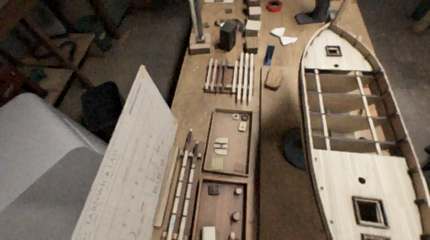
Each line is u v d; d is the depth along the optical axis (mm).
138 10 2467
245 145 649
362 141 374
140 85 449
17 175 582
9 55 1634
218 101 745
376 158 353
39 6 1906
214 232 512
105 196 354
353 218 312
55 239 781
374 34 1943
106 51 2139
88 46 1795
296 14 935
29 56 1771
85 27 2040
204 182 600
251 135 635
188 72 828
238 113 708
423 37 1873
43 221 679
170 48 2083
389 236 297
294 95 709
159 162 568
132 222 444
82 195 768
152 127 516
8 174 586
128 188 423
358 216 307
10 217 570
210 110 728
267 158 607
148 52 2080
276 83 714
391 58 1783
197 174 612
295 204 539
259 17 892
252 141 656
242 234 526
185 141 669
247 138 660
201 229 540
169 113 622
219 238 526
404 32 1924
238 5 1025
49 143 626
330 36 510
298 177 572
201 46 845
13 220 583
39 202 623
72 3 1947
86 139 746
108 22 2043
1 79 1224
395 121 379
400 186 328
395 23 1993
